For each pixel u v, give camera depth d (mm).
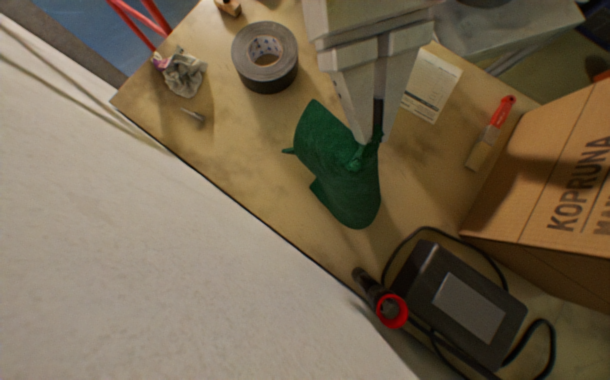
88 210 91
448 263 291
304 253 363
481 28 449
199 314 80
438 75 391
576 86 1308
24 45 357
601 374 356
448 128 375
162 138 375
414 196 356
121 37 1379
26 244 60
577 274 226
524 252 256
